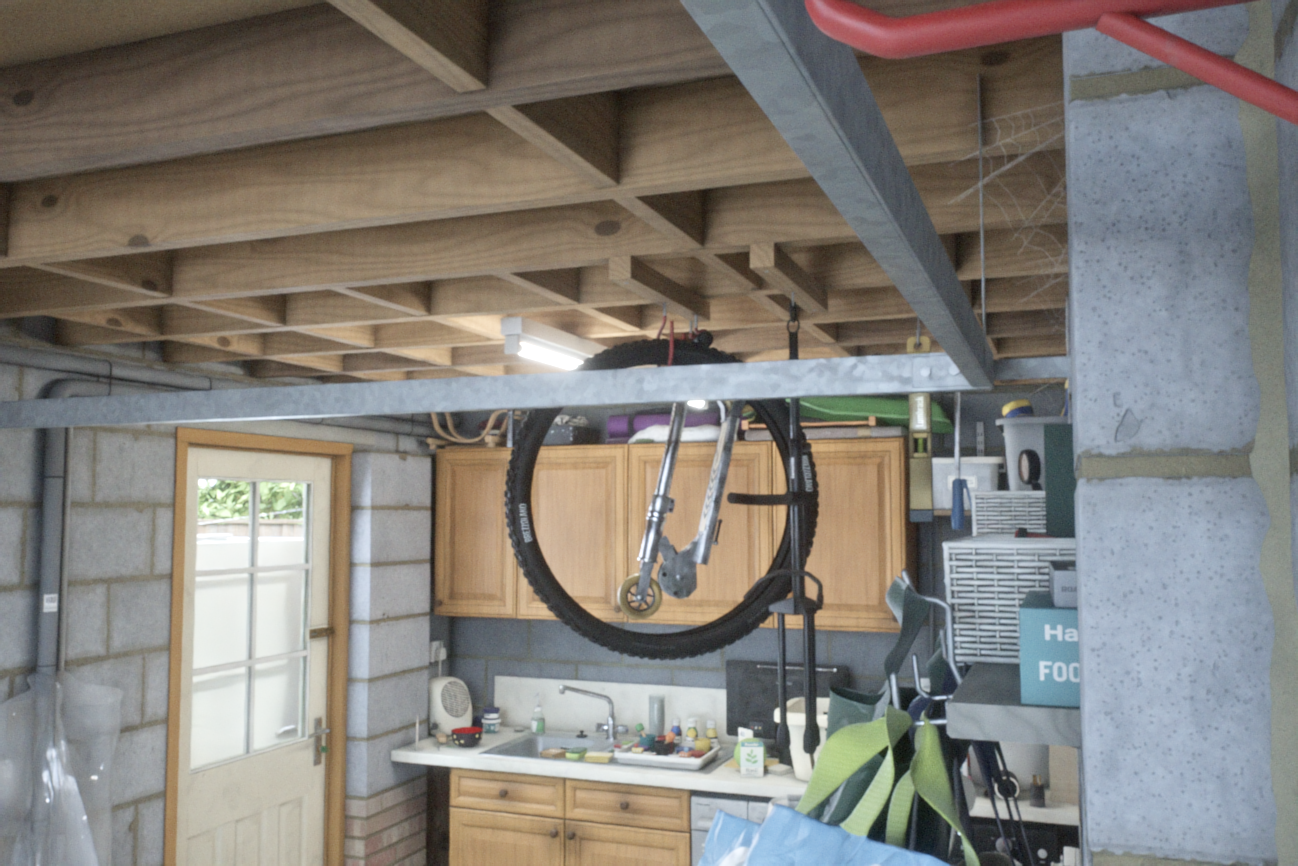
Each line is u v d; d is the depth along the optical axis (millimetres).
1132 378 626
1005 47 1441
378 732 4296
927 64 1476
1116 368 629
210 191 1912
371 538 4287
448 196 1735
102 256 2054
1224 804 596
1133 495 622
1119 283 631
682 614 4281
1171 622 611
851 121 543
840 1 336
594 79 1219
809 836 1008
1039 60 1424
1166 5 304
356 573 4294
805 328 2881
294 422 4032
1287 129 565
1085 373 635
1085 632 627
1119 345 629
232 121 1389
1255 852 589
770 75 454
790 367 1674
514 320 2670
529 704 4832
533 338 2735
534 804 4159
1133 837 611
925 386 1596
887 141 656
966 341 1157
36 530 3014
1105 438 629
